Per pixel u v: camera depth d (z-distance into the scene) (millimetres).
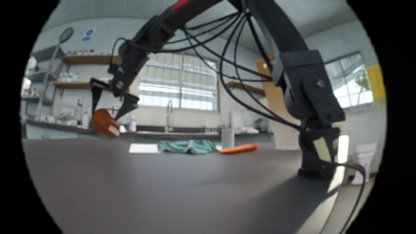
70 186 64
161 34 265
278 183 123
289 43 132
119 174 147
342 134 1197
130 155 306
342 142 281
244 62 2379
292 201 75
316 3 814
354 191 525
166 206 87
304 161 127
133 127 1314
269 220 59
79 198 55
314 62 112
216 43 2132
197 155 381
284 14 135
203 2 228
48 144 169
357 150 801
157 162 259
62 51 820
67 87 971
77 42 1052
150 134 867
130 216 62
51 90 845
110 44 1331
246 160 282
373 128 579
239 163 256
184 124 1706
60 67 917
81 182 84
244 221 65
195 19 1752
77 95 1092
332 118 93
